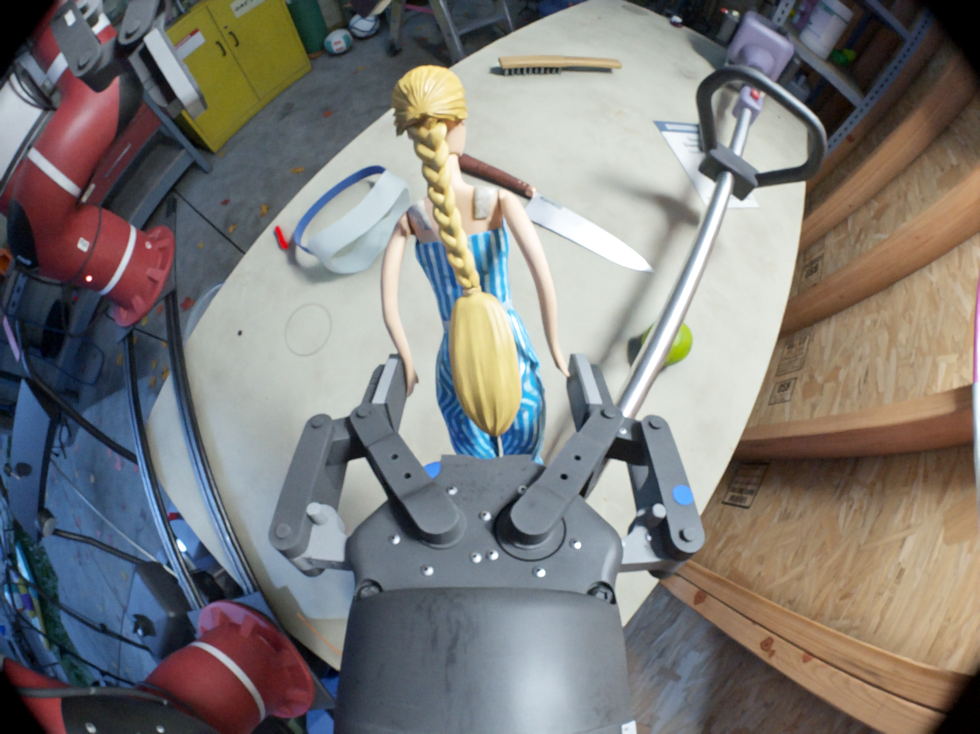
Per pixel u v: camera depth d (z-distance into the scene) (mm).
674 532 93
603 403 146
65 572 891
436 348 429
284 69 1430
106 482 1073
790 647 231
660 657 519
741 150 355
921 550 150
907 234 291
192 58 847
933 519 152
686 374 419
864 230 535
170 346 415
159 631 370
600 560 89
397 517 101
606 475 397
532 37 580
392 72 1533
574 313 436
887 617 146
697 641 470
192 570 488
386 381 151
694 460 397
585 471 107
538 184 477
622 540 100
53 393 353
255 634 314
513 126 505
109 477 1080
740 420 406
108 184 841
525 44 571
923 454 219
